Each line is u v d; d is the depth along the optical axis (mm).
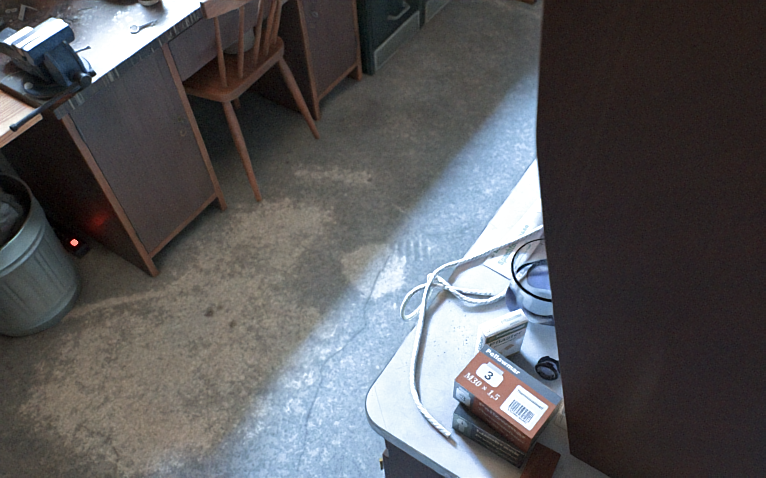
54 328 2024
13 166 2169
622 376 711
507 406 851
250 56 2111
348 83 2709
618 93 462
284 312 2027
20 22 1740
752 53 389
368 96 2652
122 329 2012
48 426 1825
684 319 589
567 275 642
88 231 2202
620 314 637
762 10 369
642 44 425
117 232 2001
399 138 2491
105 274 2146
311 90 2448
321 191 2337
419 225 2221
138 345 1975
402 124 2540
